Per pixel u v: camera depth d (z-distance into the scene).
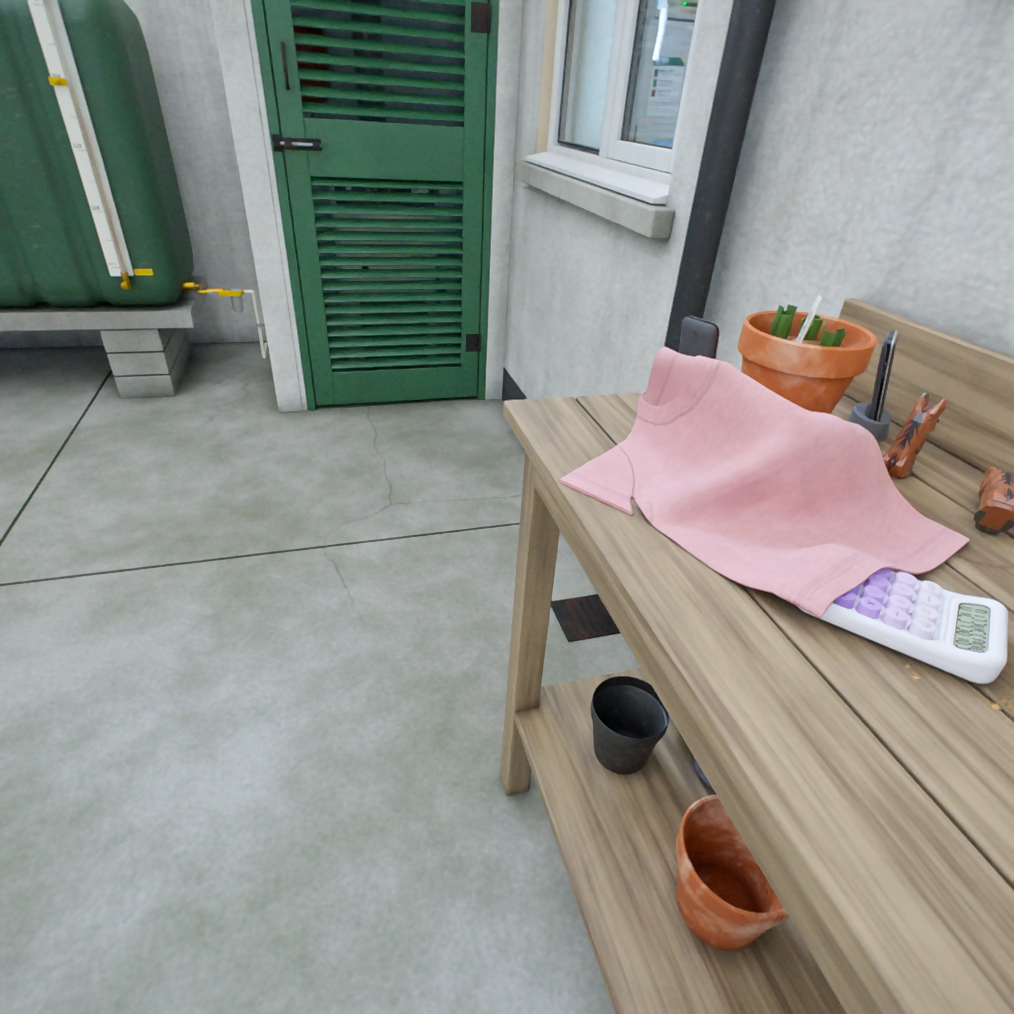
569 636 1.680
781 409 0.638
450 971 1.036
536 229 2.300
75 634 1.602
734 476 0.631
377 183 2.378
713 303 1.314
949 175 0.814
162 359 2.716
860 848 0.372
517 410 0.861
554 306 2.204
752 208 1.172
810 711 0.453
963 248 0.805
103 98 2.188
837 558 0.553
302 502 2.157
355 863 1.168
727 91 1.092
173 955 1.037
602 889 0.904
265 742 1.369
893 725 0.448
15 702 1.425
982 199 0.778
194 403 2.762
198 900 1.105
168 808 1.238
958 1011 0.309
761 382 0.771
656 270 1.520
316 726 1.409
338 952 1.050
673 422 0.715
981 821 0.392
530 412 0.858
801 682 0.476
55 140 2.220
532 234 2.348
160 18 2.666
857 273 0.961
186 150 2.920
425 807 1.264
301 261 2.441
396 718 1.437
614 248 1.720
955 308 0.822
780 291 1.122
